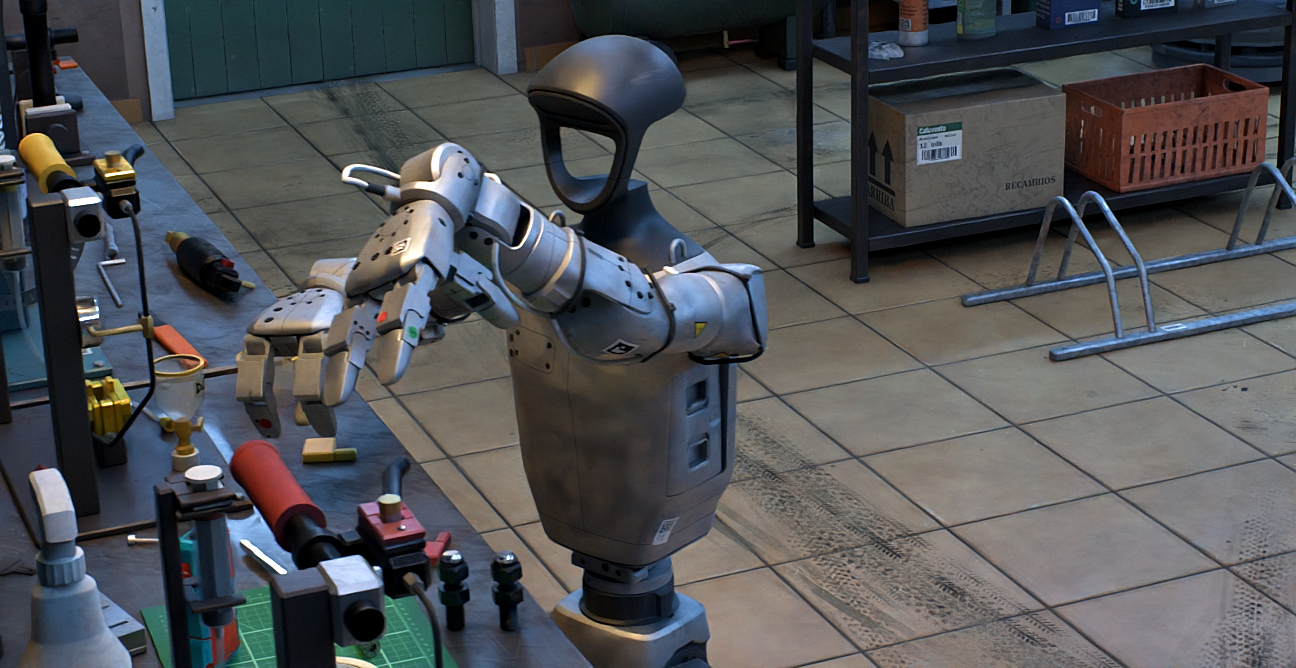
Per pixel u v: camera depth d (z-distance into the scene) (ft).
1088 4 18.655
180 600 5.644
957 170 18.280
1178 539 14.021
